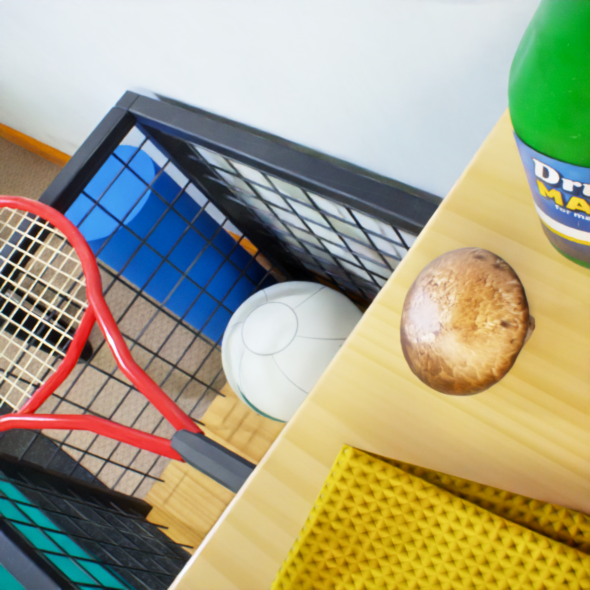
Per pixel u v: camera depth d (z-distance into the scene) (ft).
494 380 0.797
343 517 0.797
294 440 0.924
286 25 1.780
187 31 2.140
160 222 3.351
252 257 4.166
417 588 0.754
